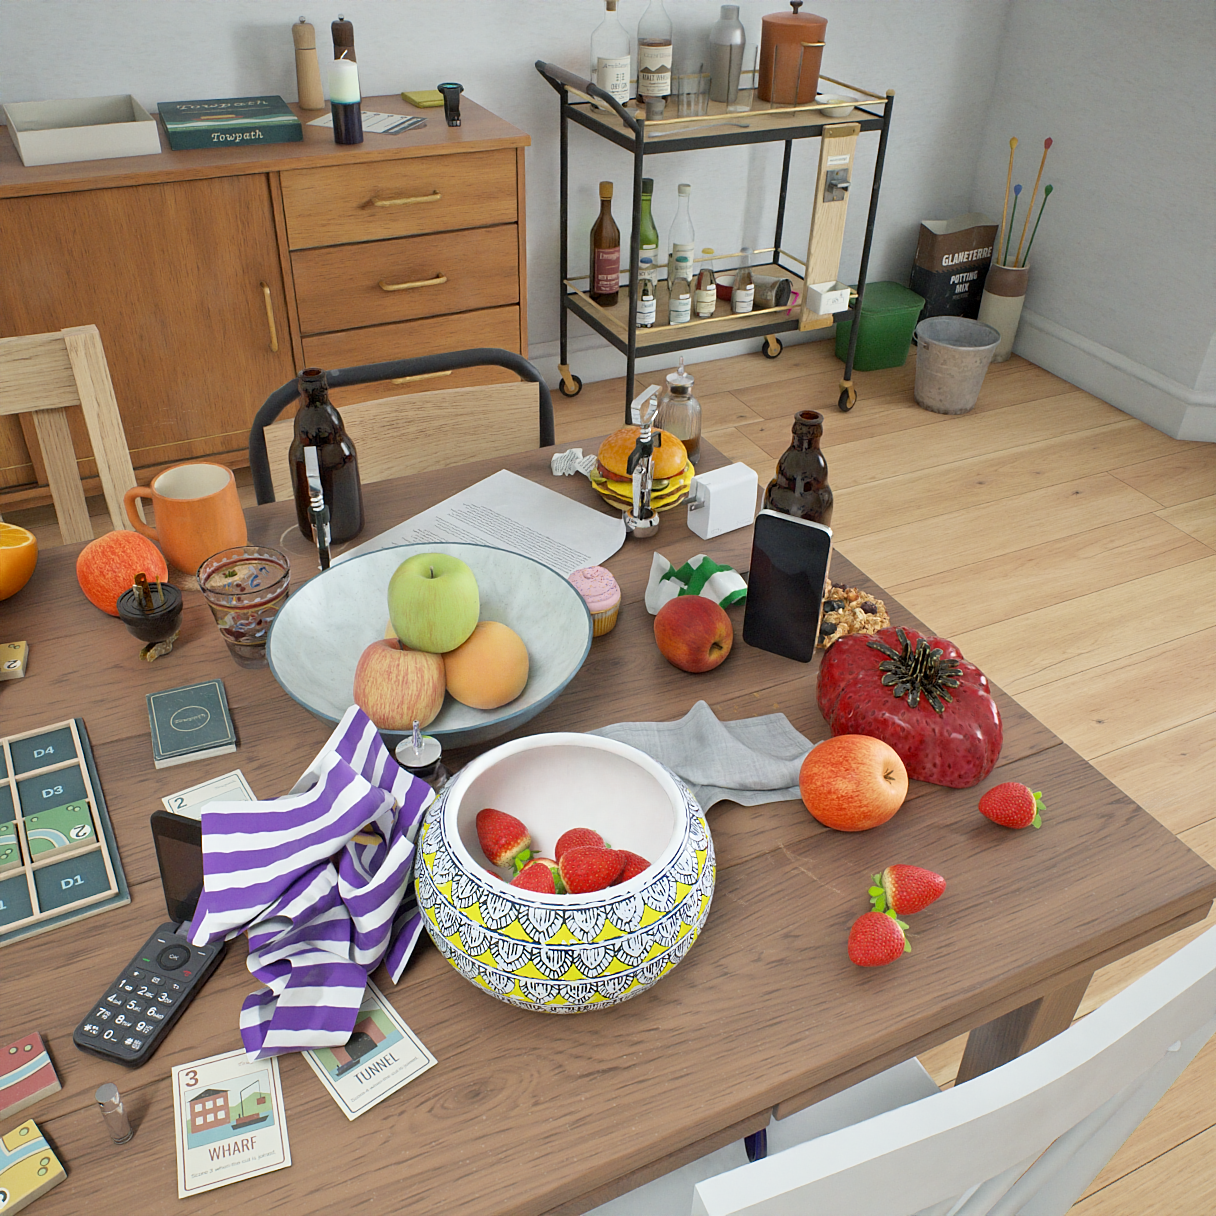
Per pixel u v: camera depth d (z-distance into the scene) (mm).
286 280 2372
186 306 2319
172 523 1137
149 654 1063
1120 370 3255
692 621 1039
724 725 1016
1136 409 3234
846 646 1014
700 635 1037
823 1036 773
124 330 2291
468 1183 687
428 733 878
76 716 1013
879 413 3228
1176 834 1955
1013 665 2319
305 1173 690
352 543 1248
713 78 2862
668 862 724
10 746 971
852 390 3185
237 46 2512
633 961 708
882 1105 1045
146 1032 749
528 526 1284
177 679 1057
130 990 775
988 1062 1059
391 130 2421
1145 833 931
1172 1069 758
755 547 1056
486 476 1374
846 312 3040
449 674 981
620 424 3135
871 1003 795
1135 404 3233
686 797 775
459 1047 760
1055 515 2800
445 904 719
